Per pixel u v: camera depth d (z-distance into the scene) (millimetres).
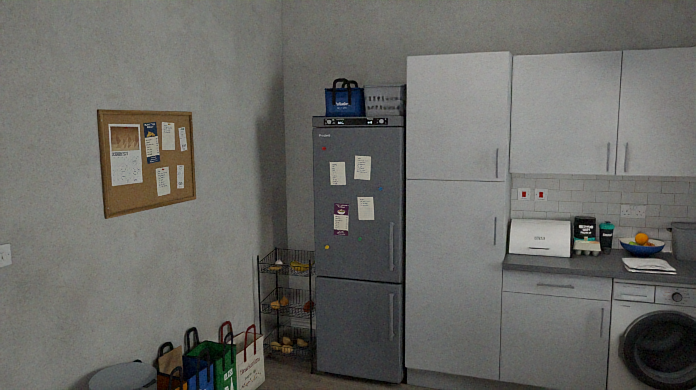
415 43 3860
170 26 2975
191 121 3155
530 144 3373
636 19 3373
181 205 3127
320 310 3710
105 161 2556
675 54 3044
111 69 2590
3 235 2108
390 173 3407
